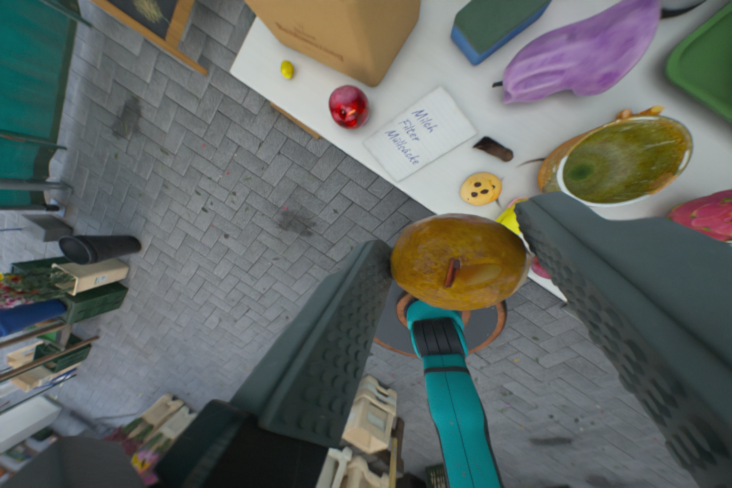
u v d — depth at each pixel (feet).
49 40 3.400
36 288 4.172
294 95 1.121
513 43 0.887
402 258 0.211
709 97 0.784
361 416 4.170
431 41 0.936
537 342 3.954
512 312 3.842
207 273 5.015
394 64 0.991
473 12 0.806
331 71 1.051
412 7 0.810
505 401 4.586
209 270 4.966
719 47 0.776
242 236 4.440
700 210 0.797
